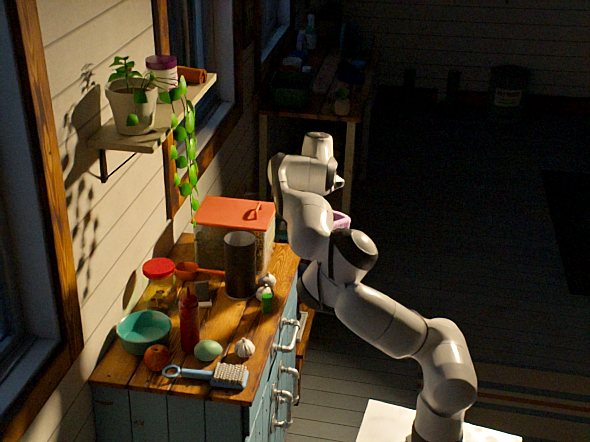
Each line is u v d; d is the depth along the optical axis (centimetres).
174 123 189.6
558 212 472.2
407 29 613.1
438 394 167.1
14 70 158.6
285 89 375.1
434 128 592.1
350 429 307.7
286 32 448.6
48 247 179.6
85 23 187.6
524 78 585.7
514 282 403.9
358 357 346.8
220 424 211.8
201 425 213.3
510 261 422.2
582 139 574.9
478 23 601.3
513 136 579.3
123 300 231.5
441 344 175.1
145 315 229.5
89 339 209.7
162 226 260.1
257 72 376.0
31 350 187.1
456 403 166.4
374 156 544.1
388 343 168.9
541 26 594.3
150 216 247.0
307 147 209.8
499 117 600.8
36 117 164.4
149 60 214.3
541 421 314.6
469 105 630.6
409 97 606.4
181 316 215.8
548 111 621.4
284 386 275.1
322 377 334.4
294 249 177.2
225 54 332.7
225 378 208.8
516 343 358.8
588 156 547.9
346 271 170.1
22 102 162.1
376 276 406.0
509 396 326.6
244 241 245.7
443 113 620.6
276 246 274.7
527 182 509.9
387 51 624.0
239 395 206.0
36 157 168.8
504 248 434.3
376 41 621.9
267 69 398.0
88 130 194.6
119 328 222.8
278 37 434.6
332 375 335.7
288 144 500.5
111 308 222.7
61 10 175.2
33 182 170.5
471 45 609.8
